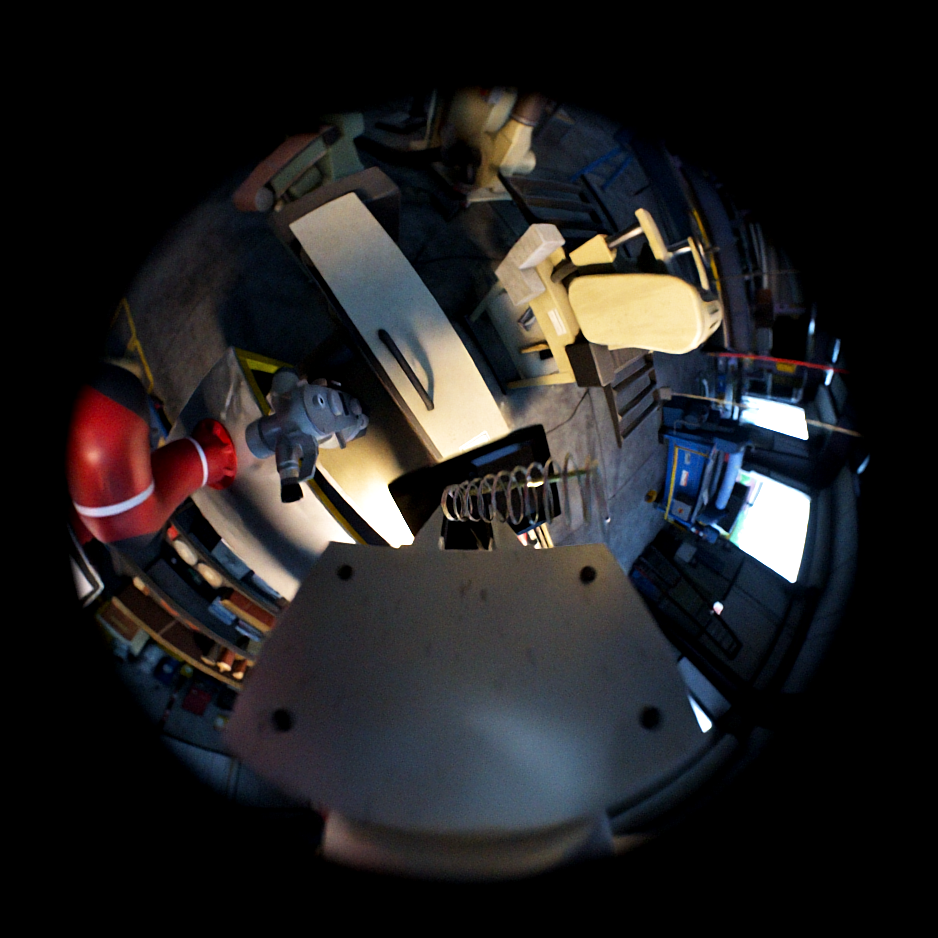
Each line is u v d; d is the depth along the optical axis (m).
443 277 0.825
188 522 0.723
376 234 0.126
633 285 0.207
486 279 0.886
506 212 0.624
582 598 0.051
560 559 0.066
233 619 0.635
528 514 0.081
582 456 1.672
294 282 0.548
